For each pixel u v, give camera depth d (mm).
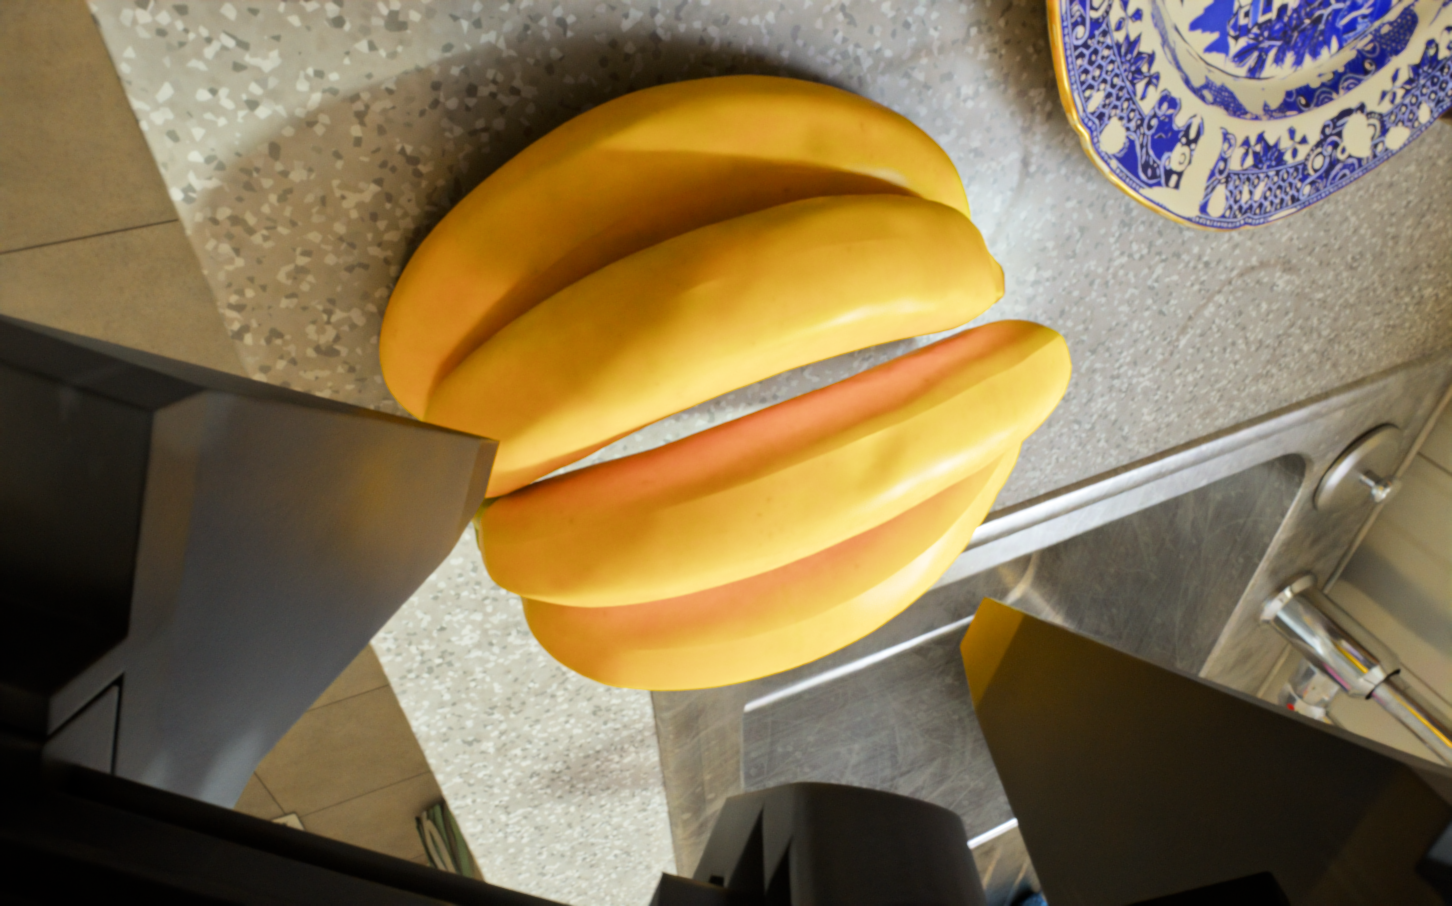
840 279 178
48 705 52
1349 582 629
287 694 88
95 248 954
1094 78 233
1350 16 281
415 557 110
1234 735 87
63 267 951
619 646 206
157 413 54
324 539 84
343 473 83
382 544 98
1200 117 266
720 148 187
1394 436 504
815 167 200
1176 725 95
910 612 731
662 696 352
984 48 238
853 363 290
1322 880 74
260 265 192
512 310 190
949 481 205
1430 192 379
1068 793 108
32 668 53
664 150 183
